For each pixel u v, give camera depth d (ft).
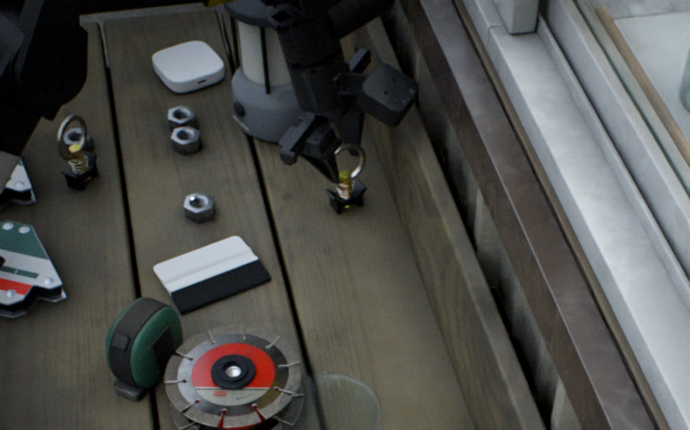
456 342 3.552
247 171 4.235
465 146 3.199
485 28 3.238
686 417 2.348
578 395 2.603
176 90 4.477
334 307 3.823
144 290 3.821
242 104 4.246
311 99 3.651
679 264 2.570
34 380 3.545
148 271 3.877
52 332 3.674
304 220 4.083
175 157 4.260
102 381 3.560
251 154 4.304
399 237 4.059
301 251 3.982
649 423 2.442
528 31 3.179
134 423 3.464
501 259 3.408
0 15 2.890
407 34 4.109
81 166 4.057
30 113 2.983
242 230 4.033
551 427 2.988
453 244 3.384
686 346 2.474
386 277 3.928
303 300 3.834
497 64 3.186
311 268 3.932
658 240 2.631
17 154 3.037
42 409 3.476
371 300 3.854
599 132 2.871
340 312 3.810
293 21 3.428
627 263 2.627
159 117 4.403
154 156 4.256
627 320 2.562
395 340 3.746
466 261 3.338
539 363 3.148
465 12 3.394
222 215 4.076
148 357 3.424
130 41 4.704
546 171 2.933
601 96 2.889
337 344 3.719
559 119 2.954
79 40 2.882
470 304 3.280
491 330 3.170
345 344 3.721
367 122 4.413
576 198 2.762
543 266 2.727
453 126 3.292
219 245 3.959
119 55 4.639
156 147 4.289
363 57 3.867
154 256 3.924
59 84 2.924
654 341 2.477
